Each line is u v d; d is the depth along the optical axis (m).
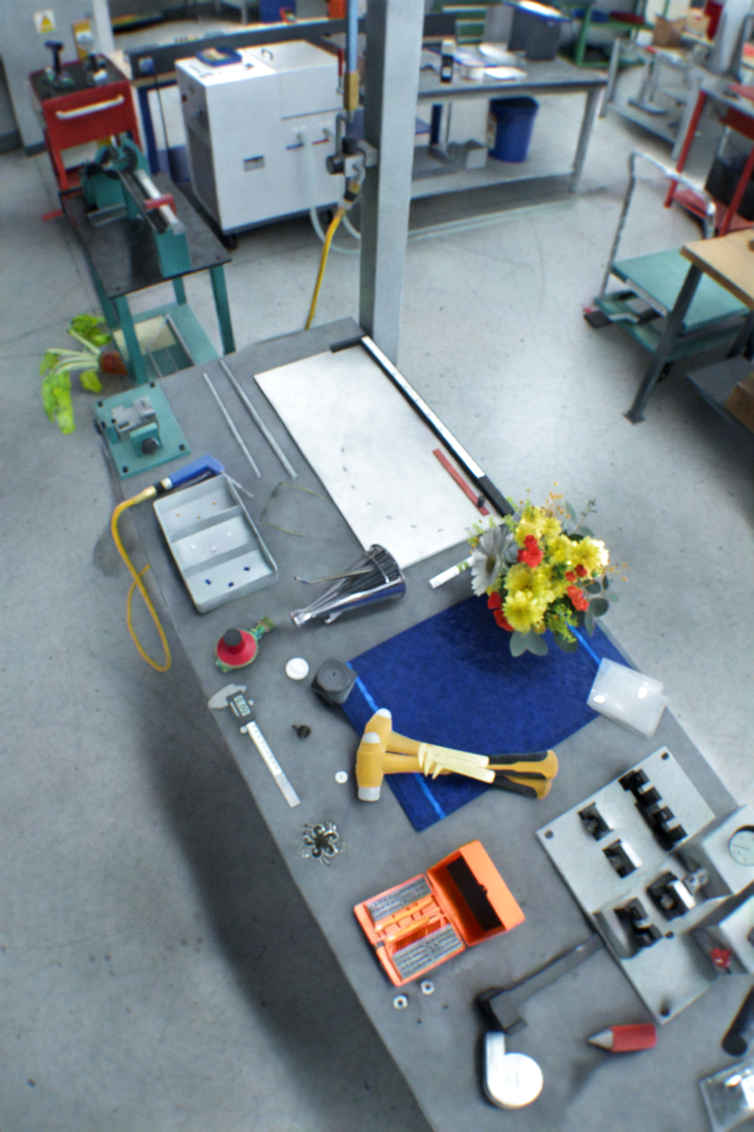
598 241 3.568
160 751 1.877
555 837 0.972
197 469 1.353
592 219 3.725
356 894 0.931
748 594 2.244
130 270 1.893
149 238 2.003
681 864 0.906
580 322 3.090
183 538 1.276
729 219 3.525
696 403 2.805
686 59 4.099
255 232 3.468
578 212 3.765
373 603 1.165
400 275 1.519
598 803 0.947
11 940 1.530
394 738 1.035
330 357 1.576
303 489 1.349
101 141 3.627
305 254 3.339
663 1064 0.777
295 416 1.460
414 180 3.528
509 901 0.827
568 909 0.920
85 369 2.799
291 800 1.007
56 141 2.847
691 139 3.489
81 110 2.727
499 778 1.009
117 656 2.042
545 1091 0.764
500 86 3.024
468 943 0.881
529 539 0.995
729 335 2.840
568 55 5.609
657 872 0.900
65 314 3.036
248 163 2.943
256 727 1.069
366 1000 0.842
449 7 4.370
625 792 1.012
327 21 3.068
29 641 2.054
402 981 0.836
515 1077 0.738
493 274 3.289
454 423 2.656
